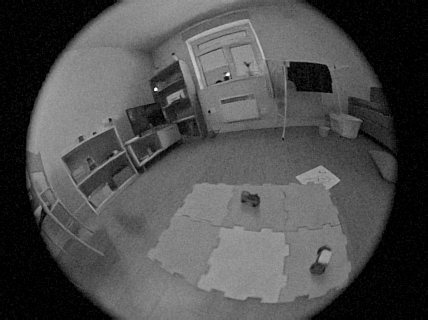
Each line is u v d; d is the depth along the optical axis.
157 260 0.339
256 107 1.487
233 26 0.904
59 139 0.393
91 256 0.255
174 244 0.411
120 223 0.571
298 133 1.159
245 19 0.671
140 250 0.385
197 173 0.962
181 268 0.299
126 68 1.064
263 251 0.299
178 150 1.741
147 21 0.506
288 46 0.768
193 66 1.466
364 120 0.401
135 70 1.238
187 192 0.764
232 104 1.595
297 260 0.208
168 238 0.444
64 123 0.427
